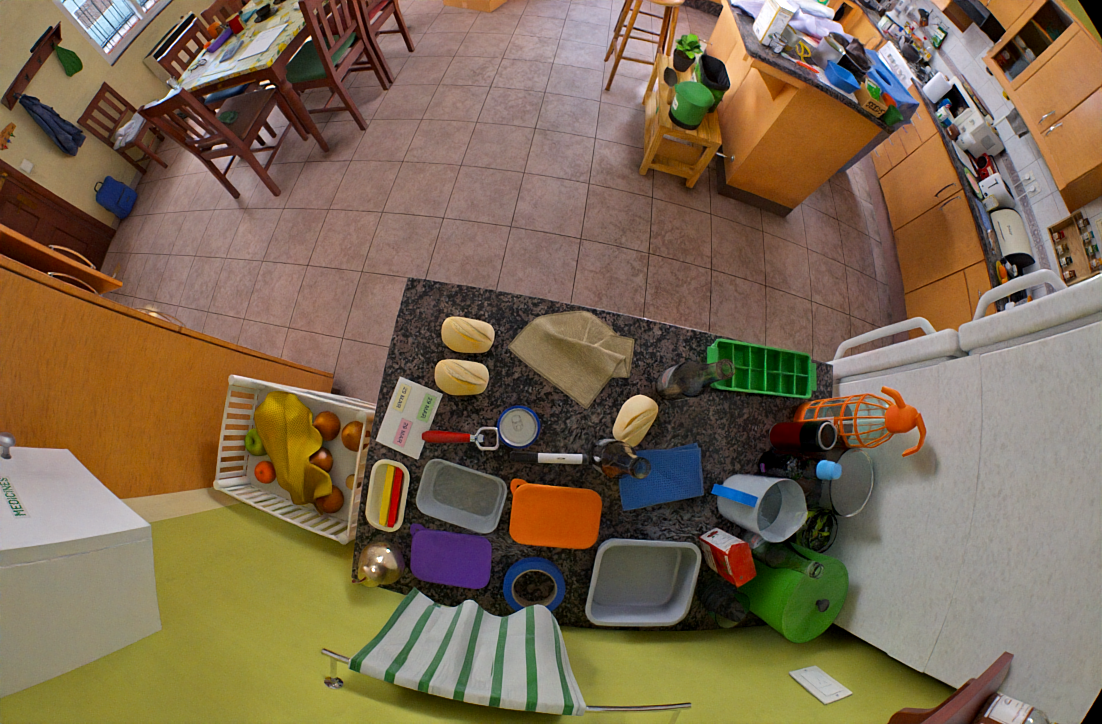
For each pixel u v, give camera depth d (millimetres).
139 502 481
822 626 430
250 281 1609
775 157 1306
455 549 613
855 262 1668
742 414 664
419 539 614
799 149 1196
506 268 1617
